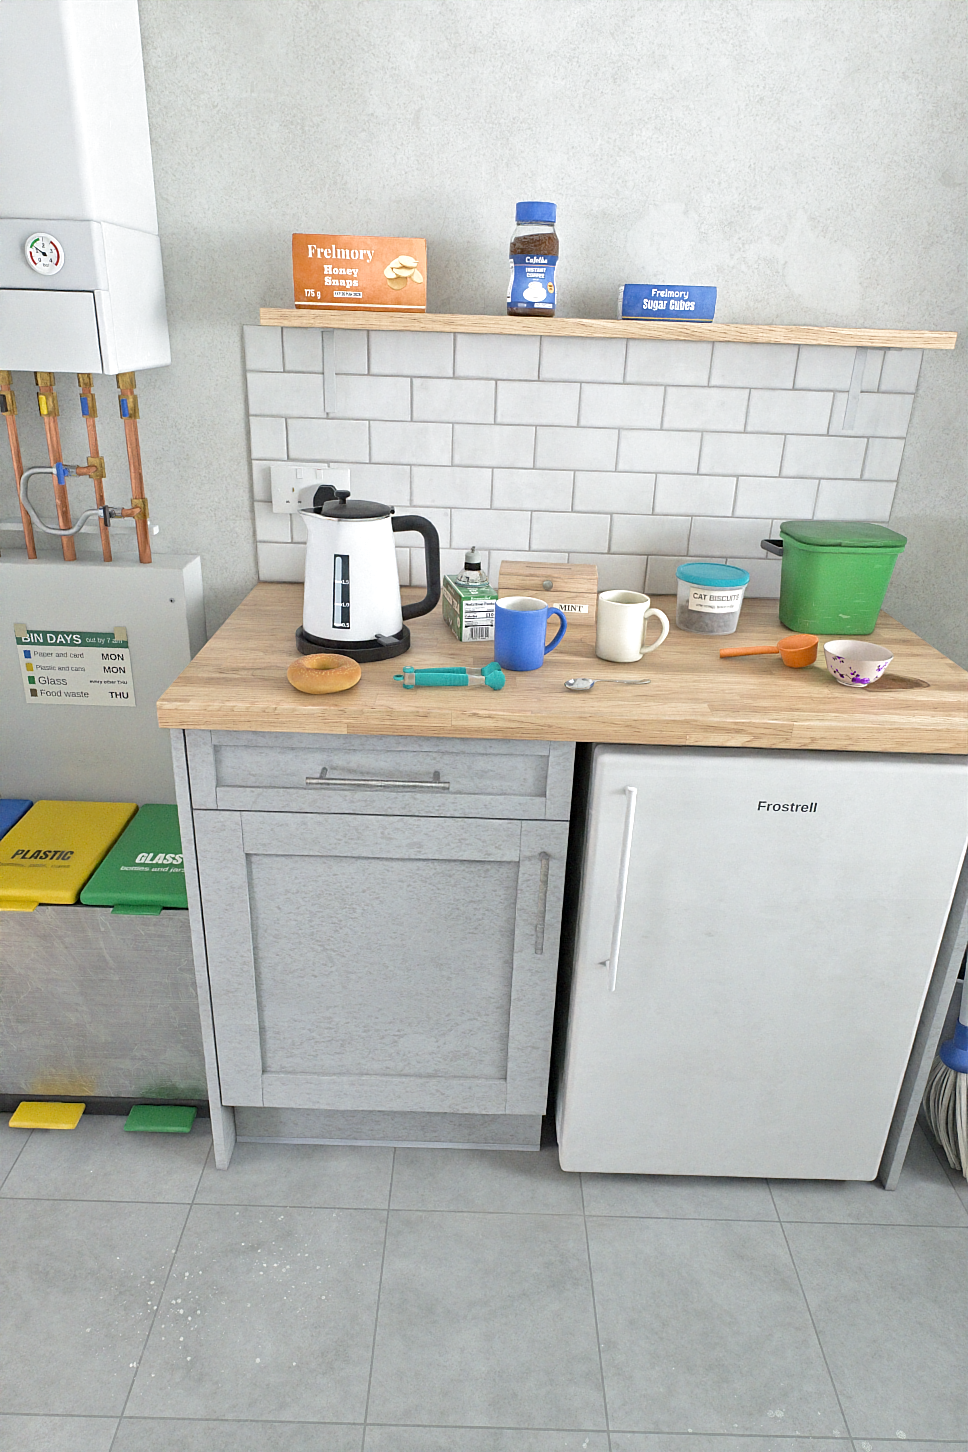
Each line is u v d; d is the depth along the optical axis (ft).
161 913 5.109
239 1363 4.398
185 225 5.173
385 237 4.836
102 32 4.324
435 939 4.763
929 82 4.881
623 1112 5.091
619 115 4.951
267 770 4.392
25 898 5.063
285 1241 4.983
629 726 4.115
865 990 4.752
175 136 5.006
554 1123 5.773
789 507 5.732
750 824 4.379
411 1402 4.264
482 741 4.295
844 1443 4.164
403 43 4.834
